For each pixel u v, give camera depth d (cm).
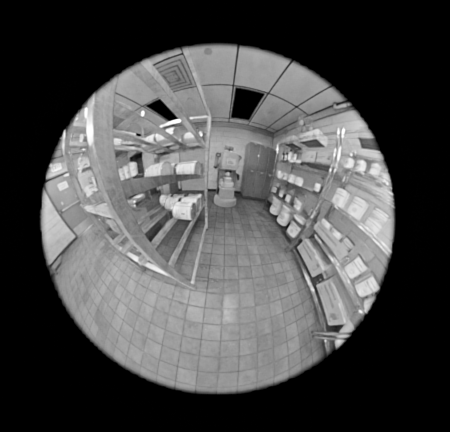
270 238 117.4
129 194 10.6
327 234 35.1
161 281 56.5
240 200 235.3
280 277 63.3
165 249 90.6
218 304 47.1
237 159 138.6
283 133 98.0
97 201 7.8
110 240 26.4
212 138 174.7
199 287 60.1
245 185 222.0
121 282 35.1
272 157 157.3
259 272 73.4
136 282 44.5
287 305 34.1
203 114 98.6
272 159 161.0
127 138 14.8
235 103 57.2
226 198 189.9
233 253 96.4
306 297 31.6
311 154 39.0
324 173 44.8
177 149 64.0
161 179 21.0
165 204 75.7
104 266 34.4
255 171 192.7
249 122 117.8
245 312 39.1
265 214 180.5
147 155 188.9
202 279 67.6
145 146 37.4
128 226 9.2
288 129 76.7
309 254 53.8
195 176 55.1
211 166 235.3
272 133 134.4
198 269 76.5
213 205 196.8
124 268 49.7
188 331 22.7
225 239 115.0
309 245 57.0
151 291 44.0
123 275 42.6
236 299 50.9
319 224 46.9
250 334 20.4
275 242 109.9
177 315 33.0
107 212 7.1
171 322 26.0
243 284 63.7
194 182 270.8
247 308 42.2
